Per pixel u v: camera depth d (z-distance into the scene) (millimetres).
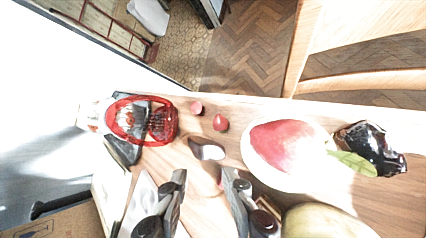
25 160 370
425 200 72
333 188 97
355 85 199
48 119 394
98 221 380
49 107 391
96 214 399
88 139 497
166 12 1907
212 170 168
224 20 1139
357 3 103
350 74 188
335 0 104
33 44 339
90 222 370
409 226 74
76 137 464
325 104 108
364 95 548
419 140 77
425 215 71
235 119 159
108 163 366
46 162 410
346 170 95
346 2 104
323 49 149
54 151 421
